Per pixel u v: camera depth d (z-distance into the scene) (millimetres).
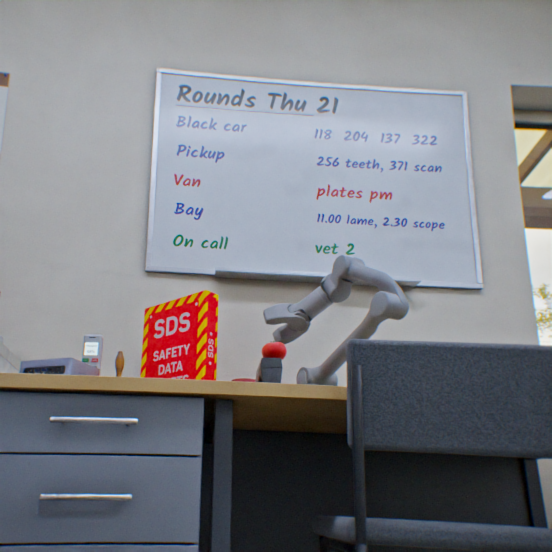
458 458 1813
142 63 2191
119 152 2080
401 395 1170
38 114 2088
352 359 1181
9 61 2134
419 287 2048
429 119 2232
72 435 1207
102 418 1180
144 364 1706
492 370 1184
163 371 1643
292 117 2179
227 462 1251
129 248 1981
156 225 2002
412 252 2070
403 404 1167
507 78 2330
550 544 1125
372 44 2318
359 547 1106
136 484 1192
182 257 1978
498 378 1182
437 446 1156
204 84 2180
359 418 1147
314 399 1270
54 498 1129
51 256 1945
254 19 2296
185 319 1631
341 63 2280
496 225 2146
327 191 2106
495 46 2367
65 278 1928
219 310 1951
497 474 1811
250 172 2097
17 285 1906
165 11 2264
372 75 2279
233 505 1705
